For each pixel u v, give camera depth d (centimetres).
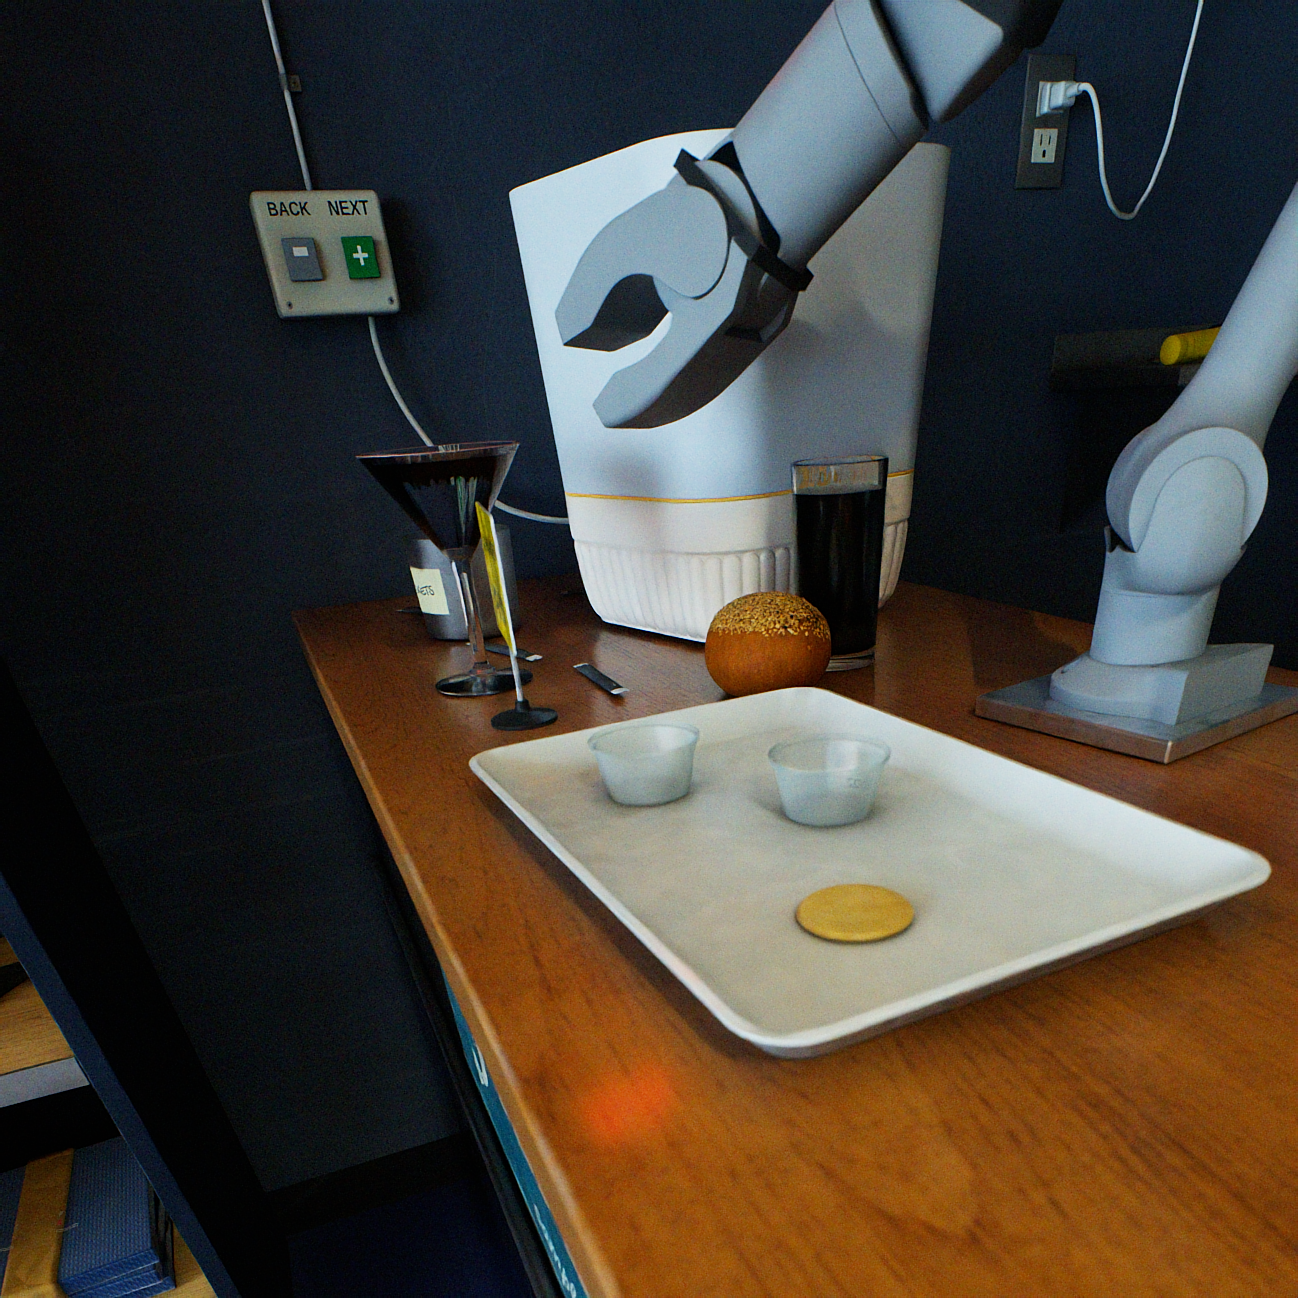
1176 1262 23.7
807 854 44.1
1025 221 118.8
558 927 40.6
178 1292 114.7
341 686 78.0
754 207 47.7
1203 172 124.4
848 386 72.2
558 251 70.4
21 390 90.6
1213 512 47.1
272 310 94.8
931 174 68.0
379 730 66.8
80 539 98.2
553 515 114.9
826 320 68.4
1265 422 47.8
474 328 102.1
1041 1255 24.1
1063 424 135.2
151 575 102.2
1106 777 50.7
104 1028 94.2
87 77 82.0
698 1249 25.0
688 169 47.7
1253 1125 27.6
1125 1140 27.4
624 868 44.1
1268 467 153.4
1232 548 48.2
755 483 71.4
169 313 91.9
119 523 98.8
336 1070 143.3
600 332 54.6
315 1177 152.0
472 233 97.9
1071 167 117.6
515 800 48.1
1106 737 53.7
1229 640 169.9
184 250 90.0
